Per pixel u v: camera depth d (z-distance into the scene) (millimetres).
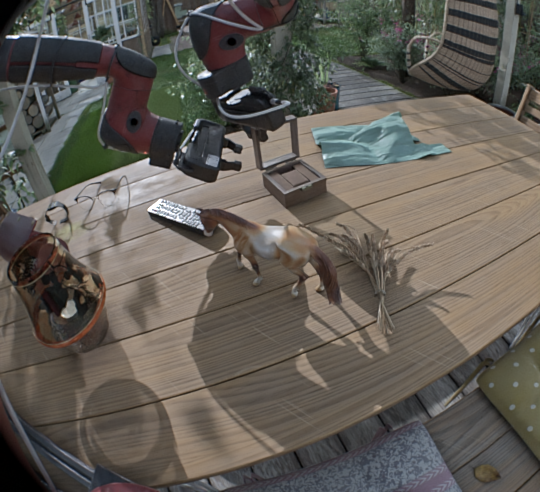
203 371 436
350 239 590
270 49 1858
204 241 642
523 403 565
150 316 507
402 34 3300
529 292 515
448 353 446
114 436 342
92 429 343
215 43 504
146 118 570
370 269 577
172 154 616
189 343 471
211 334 485
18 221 495
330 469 517
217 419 382
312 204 719
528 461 498
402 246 616
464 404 640
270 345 471
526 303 498
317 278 566
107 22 9898
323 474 507
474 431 585
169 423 371
